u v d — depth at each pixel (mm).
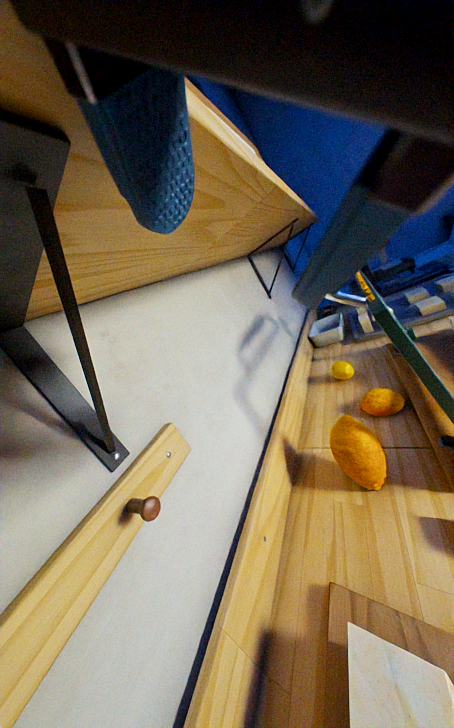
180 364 328
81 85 54
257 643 239
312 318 1044
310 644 230
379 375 527
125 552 199
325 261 57
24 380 185
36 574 152
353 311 926
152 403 270
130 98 60
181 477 267
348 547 282
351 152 1529
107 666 166
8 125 63
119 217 140
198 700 184
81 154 88
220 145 133
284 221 523
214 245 344
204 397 343
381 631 204
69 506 180
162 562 219
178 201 99
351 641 178
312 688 207
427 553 240
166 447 248
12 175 76
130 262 214
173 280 381
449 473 274
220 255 447
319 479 383
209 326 418
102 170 100
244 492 341
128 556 199
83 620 165
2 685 122
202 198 181
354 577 255
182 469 271
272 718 205
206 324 413
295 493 385
